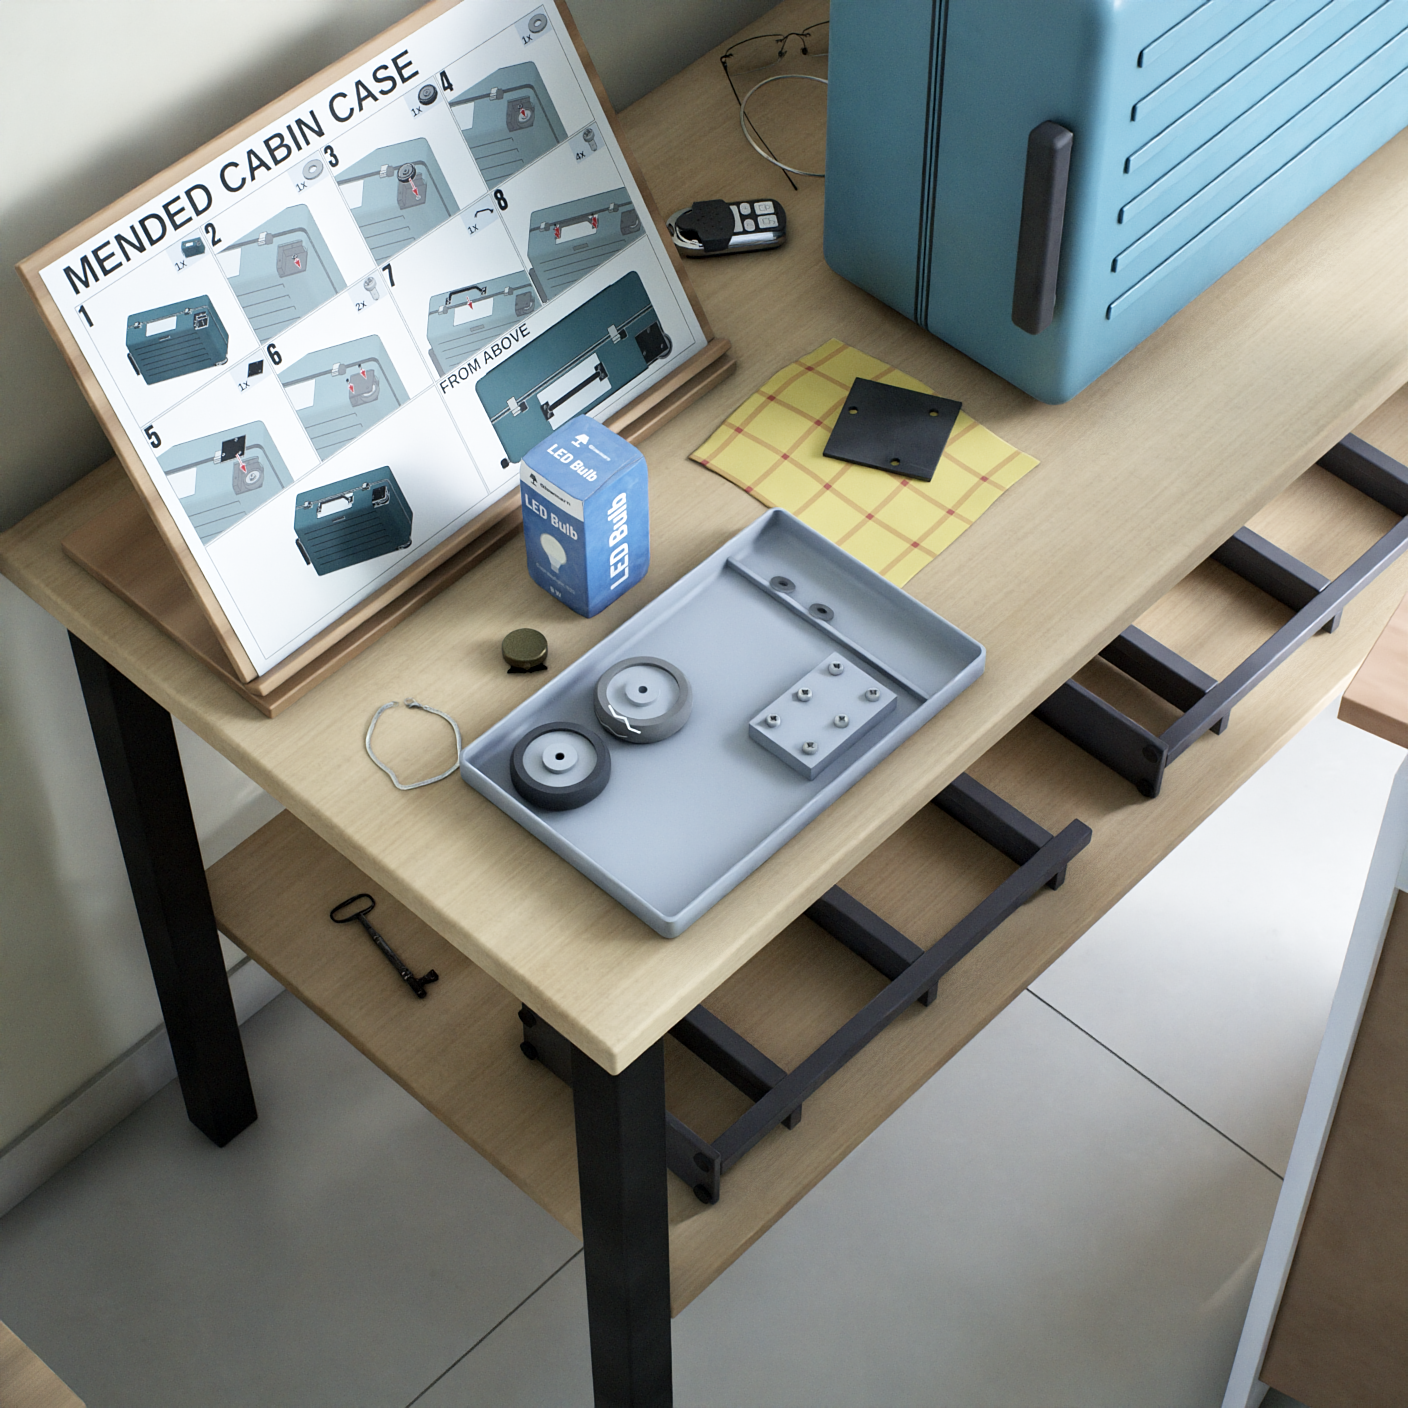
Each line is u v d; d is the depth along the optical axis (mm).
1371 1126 2121
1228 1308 2598
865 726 2016
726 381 2231
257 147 1990
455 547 2100
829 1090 2384
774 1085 2331
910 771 2008
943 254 2164
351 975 2454
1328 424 2199
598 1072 1985
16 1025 2529
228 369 1996
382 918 2489
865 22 2077
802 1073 2338
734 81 2438
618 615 2093
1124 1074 2743
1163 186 2097
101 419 1948
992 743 2050
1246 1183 2673
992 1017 2439
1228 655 2652
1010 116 2027
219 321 1988
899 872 2513
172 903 2429
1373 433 2815
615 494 2022
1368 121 2302
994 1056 2756
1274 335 2256
